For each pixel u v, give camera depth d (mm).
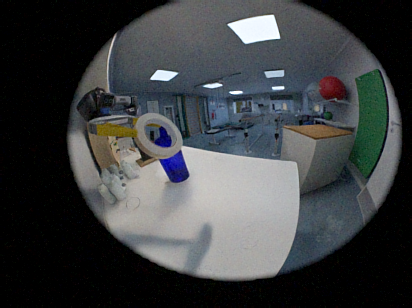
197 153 573
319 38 388
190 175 344
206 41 845
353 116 799
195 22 363
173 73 1681
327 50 583
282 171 329
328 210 414
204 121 4970
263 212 167
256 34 695
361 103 486
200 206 195
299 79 2583
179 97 3523
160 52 772
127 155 517
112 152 266
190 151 612
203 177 333
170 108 2920
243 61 1678
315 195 695
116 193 108
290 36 612
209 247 71
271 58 1464
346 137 586
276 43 891
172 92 3225
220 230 122
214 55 1331
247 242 87
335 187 660
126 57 404
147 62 873
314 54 894
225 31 650
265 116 6127
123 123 146
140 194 186
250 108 6051
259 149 2302
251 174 338
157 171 354
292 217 131
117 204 86
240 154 2115
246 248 70
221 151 2363
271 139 3012
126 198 137
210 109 5497
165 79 1871
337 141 597
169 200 199
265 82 3372
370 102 300
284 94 5120
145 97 2273
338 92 807
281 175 306
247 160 451
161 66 1225
